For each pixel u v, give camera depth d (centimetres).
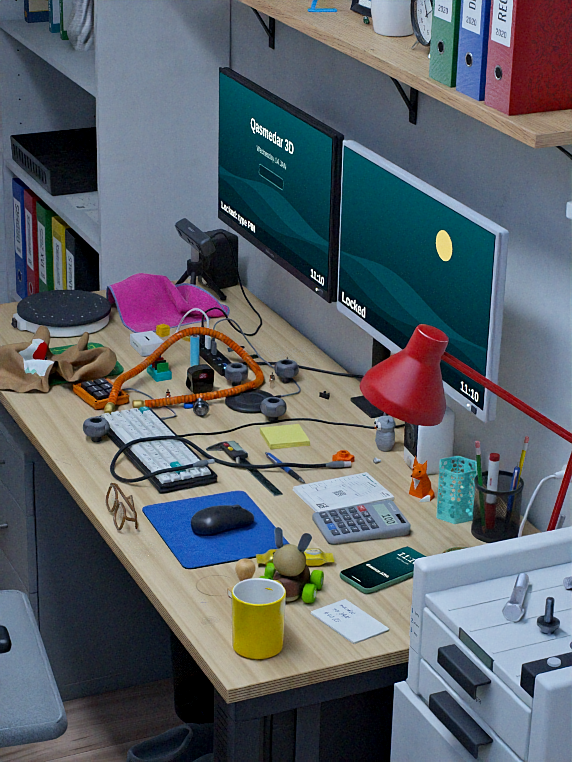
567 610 252.6
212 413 348.1
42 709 304.8
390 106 339.4
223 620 278.2
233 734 265.7
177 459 324.8
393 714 269.1
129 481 319.0
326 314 379.4
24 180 461.1
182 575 290.7
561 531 265.6
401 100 335.1
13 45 463.9
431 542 302.5
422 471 315.5
